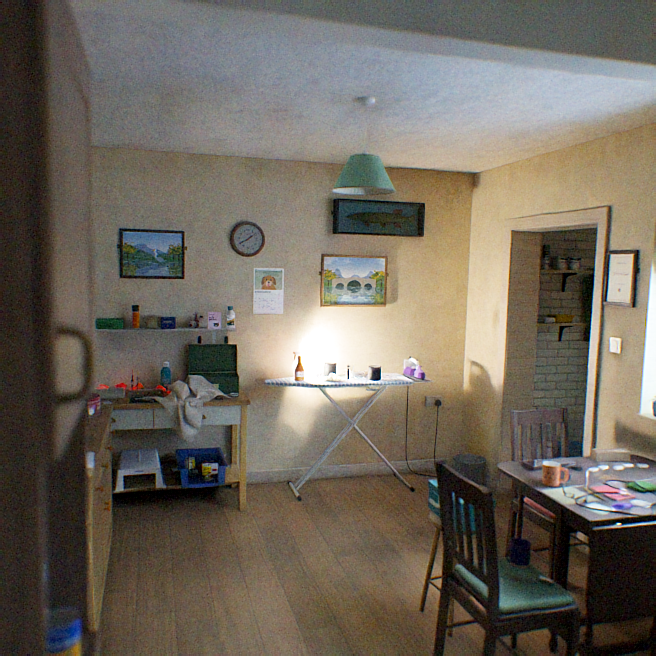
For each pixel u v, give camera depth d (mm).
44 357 804
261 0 1422
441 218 5183
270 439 4984
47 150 780
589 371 3826
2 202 770
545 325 5333
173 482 4386
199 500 4588
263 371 4910
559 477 3003
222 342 4798
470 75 2614
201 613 3101
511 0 1589
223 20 1479
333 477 5150
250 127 3693
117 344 4590
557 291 5564
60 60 901
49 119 777
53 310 801
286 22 1482
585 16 1650
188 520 4224
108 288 4532
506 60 1710
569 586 3457
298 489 4778
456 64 2479
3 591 819
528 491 3128
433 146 4127
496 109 3150
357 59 2448
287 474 5039
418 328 5232
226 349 4765
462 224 5241
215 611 3122
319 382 4641
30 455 810
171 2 1384
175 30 2190
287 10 1441
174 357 4712
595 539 2468
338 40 1591
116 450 4668
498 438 4836
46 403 811
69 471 1380
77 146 1079
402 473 5306
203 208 4654
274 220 4807
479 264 5133
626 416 3549
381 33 1536
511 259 4674
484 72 2570
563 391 5694
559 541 2792
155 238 4576
